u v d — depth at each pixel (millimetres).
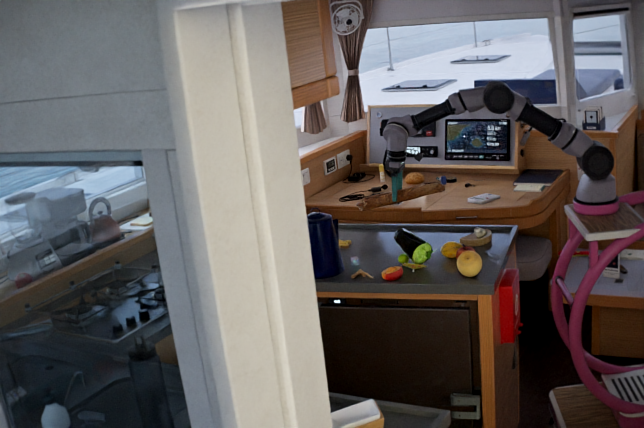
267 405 1140
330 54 1441
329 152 4733
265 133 1066
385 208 4123
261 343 1122
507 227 3162
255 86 1042
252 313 1101
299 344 1160
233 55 1042
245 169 1073
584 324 4386
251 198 1089
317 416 1212
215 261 1027
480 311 2658
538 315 4225
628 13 4784
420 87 6716
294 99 1348
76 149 1236
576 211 2993
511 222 3968
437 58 8756
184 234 1173
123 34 1123
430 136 4687
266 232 1088
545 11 4459
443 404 2793
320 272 2888
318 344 1205
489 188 4324
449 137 4635
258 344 1115
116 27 1126
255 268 1102
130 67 1134
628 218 2854
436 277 2773
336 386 2918
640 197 3039
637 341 3848
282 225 1110
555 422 3219
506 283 2795
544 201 4014
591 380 2900
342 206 4245
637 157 4912
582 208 2957
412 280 2773
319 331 1206
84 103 1200
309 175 4542
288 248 1125
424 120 2967
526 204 3964
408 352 2780
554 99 4986
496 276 2671
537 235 4495
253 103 1041
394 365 2813
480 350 2700
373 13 4812
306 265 1167
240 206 1068
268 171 1076
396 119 2993
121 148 1187
